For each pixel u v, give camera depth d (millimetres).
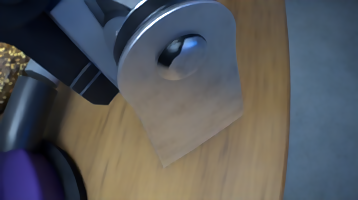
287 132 131
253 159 128
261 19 174
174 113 50
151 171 137
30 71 136
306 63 1056
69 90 181
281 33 164
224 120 82
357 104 898
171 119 52
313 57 1063
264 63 155
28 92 126
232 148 133
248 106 143
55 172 133
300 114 950
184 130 64
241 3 186
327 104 938
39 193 103
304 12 1208
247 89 149
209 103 58
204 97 53
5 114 121
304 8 1222
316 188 791
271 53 158
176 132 62
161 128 53
